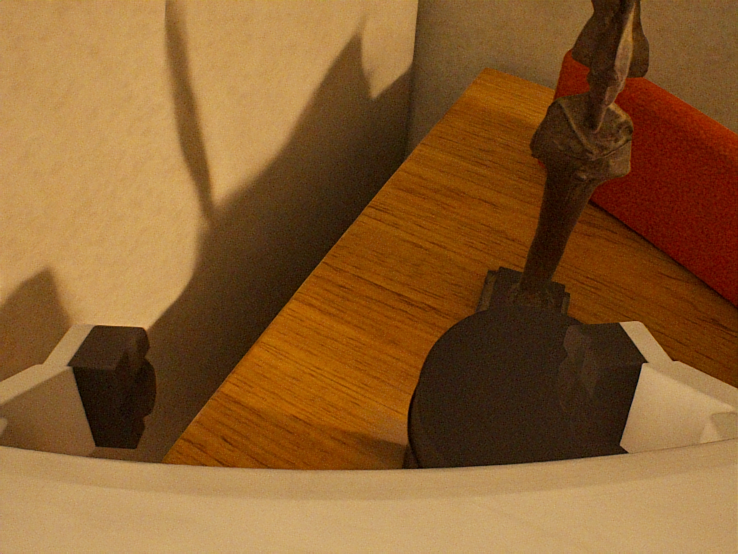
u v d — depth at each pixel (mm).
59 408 90
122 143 264
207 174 339
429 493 58
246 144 363
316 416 286
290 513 55
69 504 53
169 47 265
